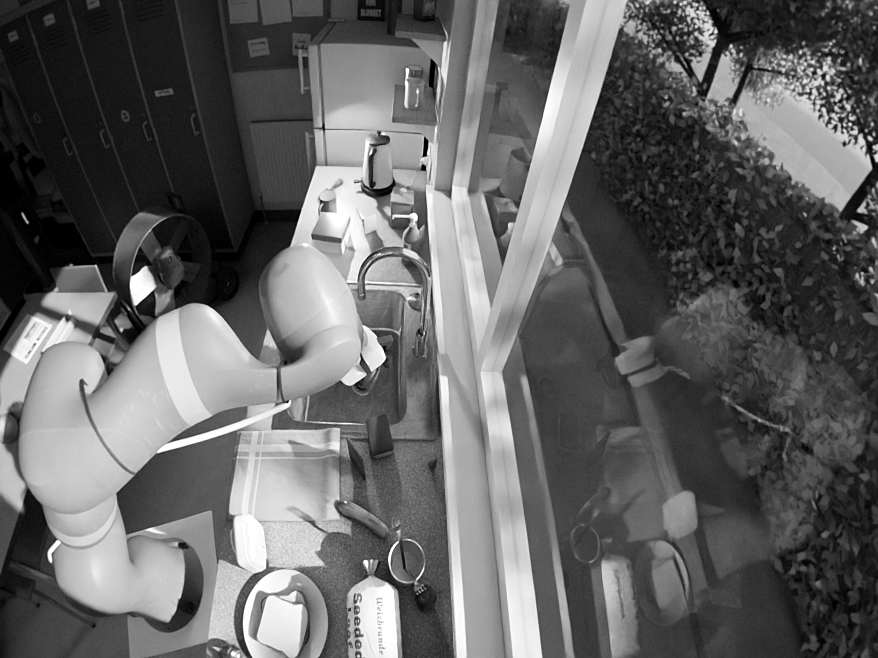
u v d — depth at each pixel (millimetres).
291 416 1010
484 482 788
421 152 1765
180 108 1728
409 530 843
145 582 604
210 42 1738
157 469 1645
